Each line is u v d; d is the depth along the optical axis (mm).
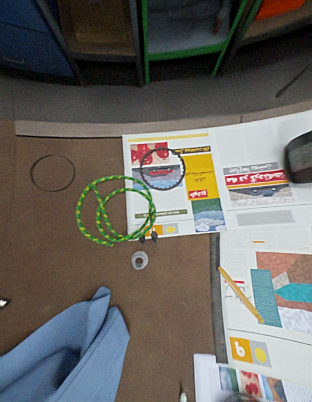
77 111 1331
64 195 325
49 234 310
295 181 314
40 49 1160
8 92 1344
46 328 280
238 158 341
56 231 311
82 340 271
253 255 302
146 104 1349
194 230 311
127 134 352
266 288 292
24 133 350
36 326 283
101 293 287
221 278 294
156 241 303
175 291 290
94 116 1325
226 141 349
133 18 1013
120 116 1327
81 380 223
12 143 346
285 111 359
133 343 276
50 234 310
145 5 1004
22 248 306
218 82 1380
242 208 319
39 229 312
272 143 347
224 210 318
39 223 314
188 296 288
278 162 339
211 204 321
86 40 1158
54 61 1209
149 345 276
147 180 332
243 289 291
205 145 348
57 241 307
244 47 1425
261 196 325
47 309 286
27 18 1048
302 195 325
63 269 298
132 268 297
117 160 341
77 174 335
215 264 299
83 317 274
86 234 300
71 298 288
